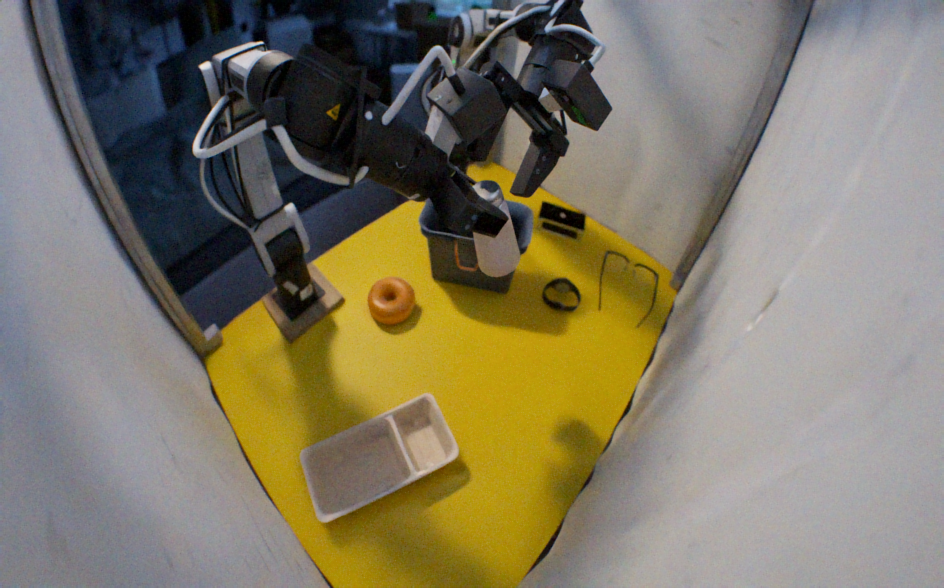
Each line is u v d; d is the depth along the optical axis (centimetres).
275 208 48.3
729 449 15.1
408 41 341.3
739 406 16.4
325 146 23.0
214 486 25.2
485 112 27.0
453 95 27.3
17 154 8.0
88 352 14.3
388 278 65.1
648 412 38.0
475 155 34.7
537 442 52.6
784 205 22.8
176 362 36.7
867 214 9.2
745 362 18.0
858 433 6.0
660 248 81.9
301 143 21.2
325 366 56.4
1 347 5.0
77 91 17.6
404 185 28.8
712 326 31.7
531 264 77.5
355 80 21.7
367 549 39.8
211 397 47.0
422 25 250.0
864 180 9.8
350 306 65.0
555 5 35.0
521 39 43.6
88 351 14.4
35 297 9.2
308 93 19.8
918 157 5.7
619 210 85.5
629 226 85.0
